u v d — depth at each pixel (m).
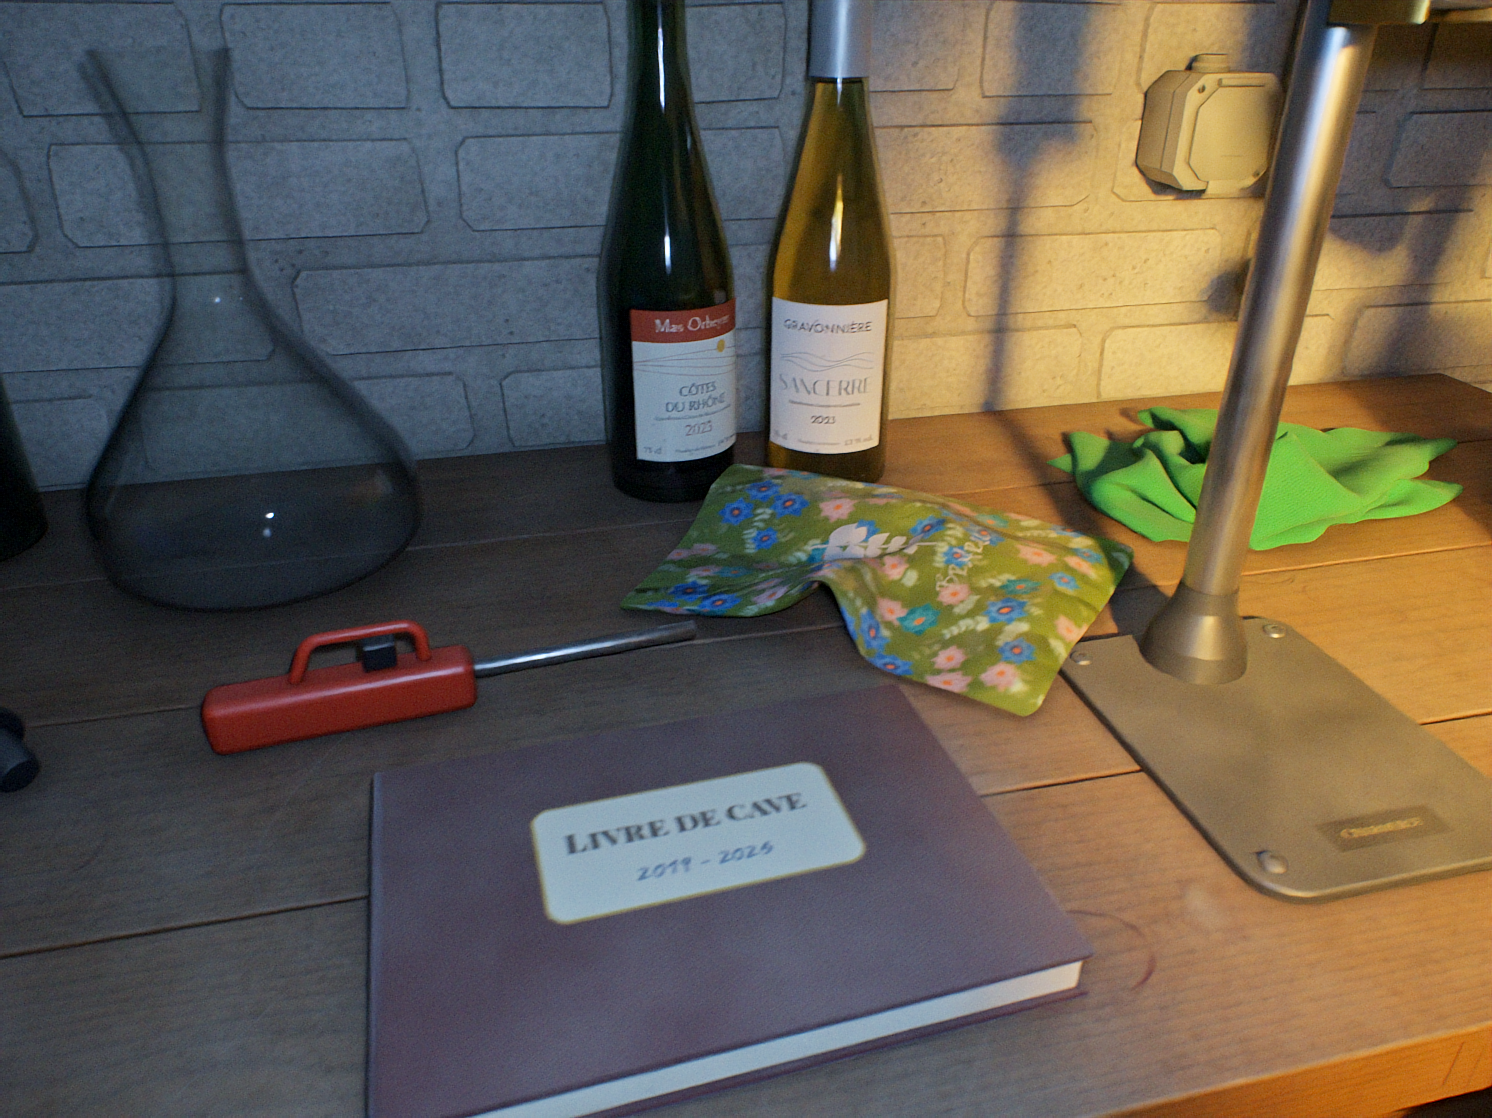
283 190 0.657
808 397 0.656
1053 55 0.727
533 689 0.496
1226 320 0.856
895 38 0.698
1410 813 0.414
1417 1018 0.339
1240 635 0.491
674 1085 0.312
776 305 0.646
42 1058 0.325
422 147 0.666
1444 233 0.863
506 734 0.466
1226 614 0.486
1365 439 0.764
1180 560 0.610
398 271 0.692
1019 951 0.336
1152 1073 0.321
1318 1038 0.332
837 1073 0.321
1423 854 0.394
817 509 0.615
